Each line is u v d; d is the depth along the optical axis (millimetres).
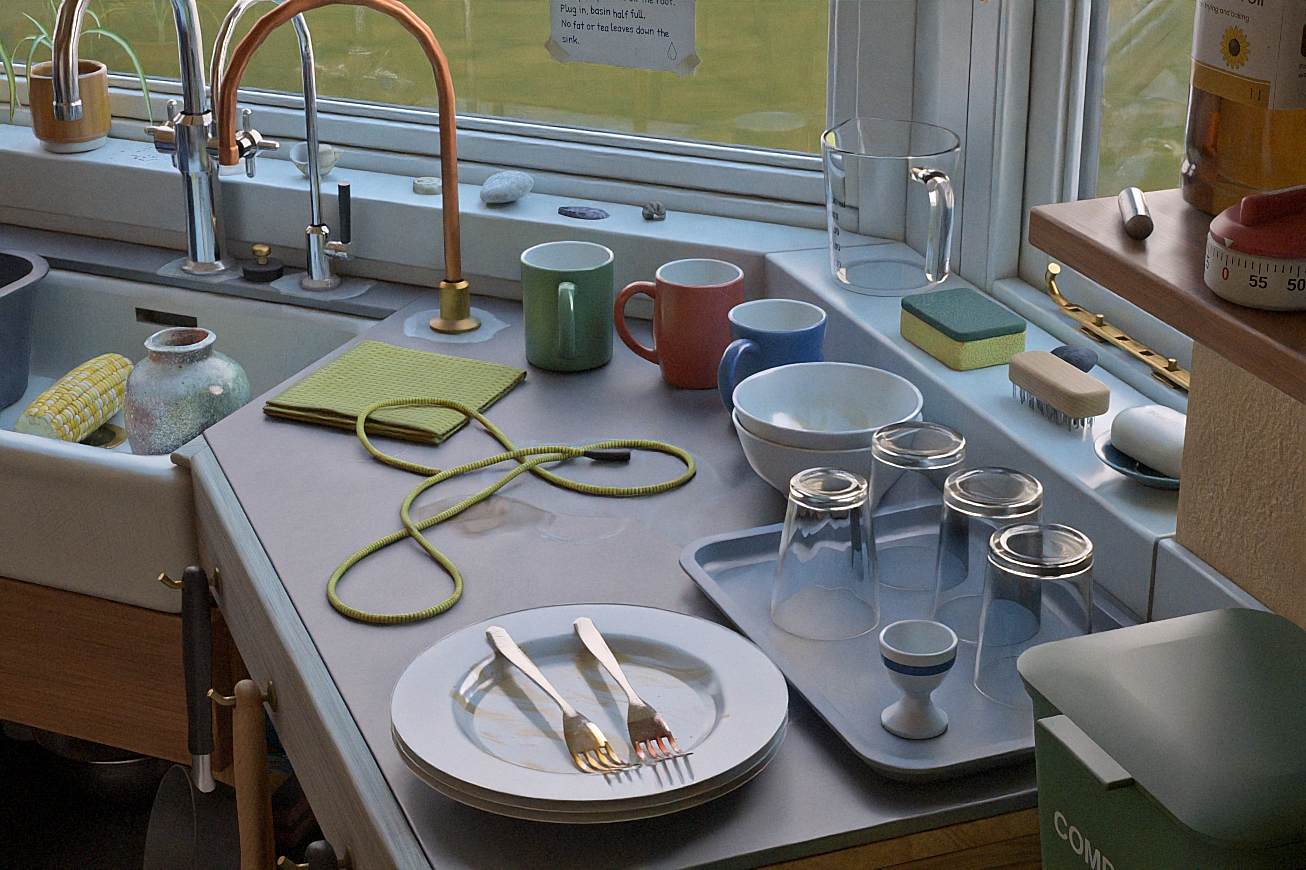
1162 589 1527
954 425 1772
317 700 1494
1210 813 1111
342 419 1910
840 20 2074
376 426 1895
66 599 1961
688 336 1963
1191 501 1503
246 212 2294
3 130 2458
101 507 1901
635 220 2163
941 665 1421
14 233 2399
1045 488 1652
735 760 1356
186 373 2060
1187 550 1509
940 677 1428
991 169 1943
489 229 2186
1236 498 1453
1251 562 1448
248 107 2374
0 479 1936
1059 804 1250
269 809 2044
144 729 1978
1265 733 1174
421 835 1349
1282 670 1235
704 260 2013
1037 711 1251
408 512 1762
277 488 1804
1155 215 1244
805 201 2153
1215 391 1458
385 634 1580
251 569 1670
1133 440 1596
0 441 1929
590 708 1443
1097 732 1186
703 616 1603
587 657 1502
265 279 2252
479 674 1468
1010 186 1941
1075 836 1240
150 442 2066
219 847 1827
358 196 2237
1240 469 1445
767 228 2139
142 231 2359
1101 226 1226
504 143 2262
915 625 1457
